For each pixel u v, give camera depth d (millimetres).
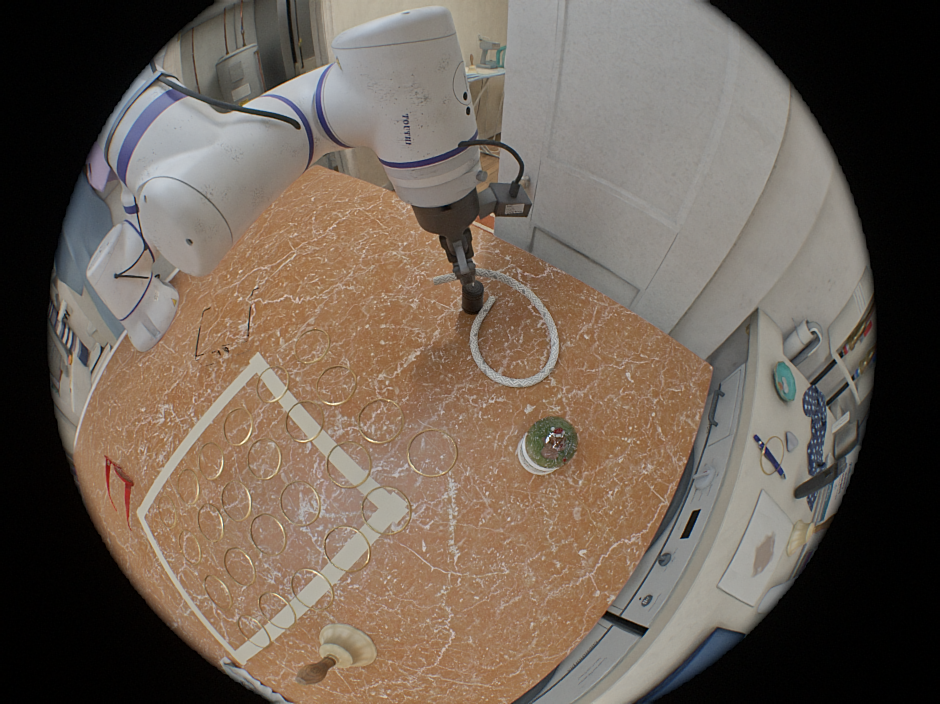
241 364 478
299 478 381
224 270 611
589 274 679
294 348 493
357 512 362
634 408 439
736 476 313
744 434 354
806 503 229
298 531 338
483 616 285
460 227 338
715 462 449
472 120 238
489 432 426
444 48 163
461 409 445
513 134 545
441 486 386
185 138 120
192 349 492
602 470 390
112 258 314
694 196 380
